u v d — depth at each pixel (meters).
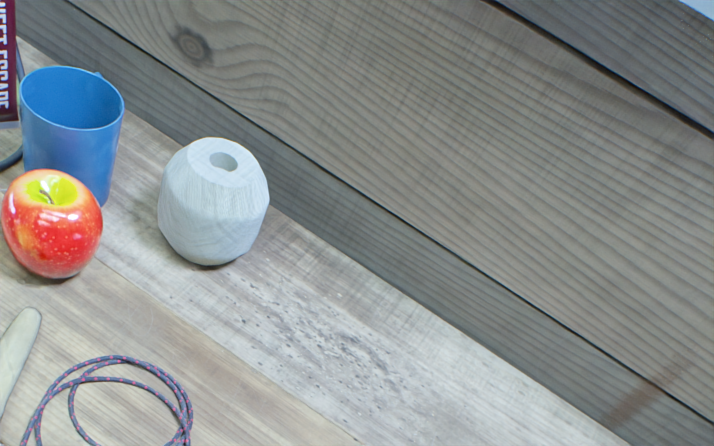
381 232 0.643
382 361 0.611
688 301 0.537
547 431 0.621
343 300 0.639
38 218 0.502
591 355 0.612
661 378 0.590
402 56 0.532
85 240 0.519
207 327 0.578
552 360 0.635
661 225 0.513
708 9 0.383
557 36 0.472
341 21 0.539
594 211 0.531
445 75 0.524
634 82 0.466
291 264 0.645
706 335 0.547
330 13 0.539
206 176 0.545
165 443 0.510
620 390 0.619
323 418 0.562
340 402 0.575
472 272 0.620
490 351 0.665
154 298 0.582
